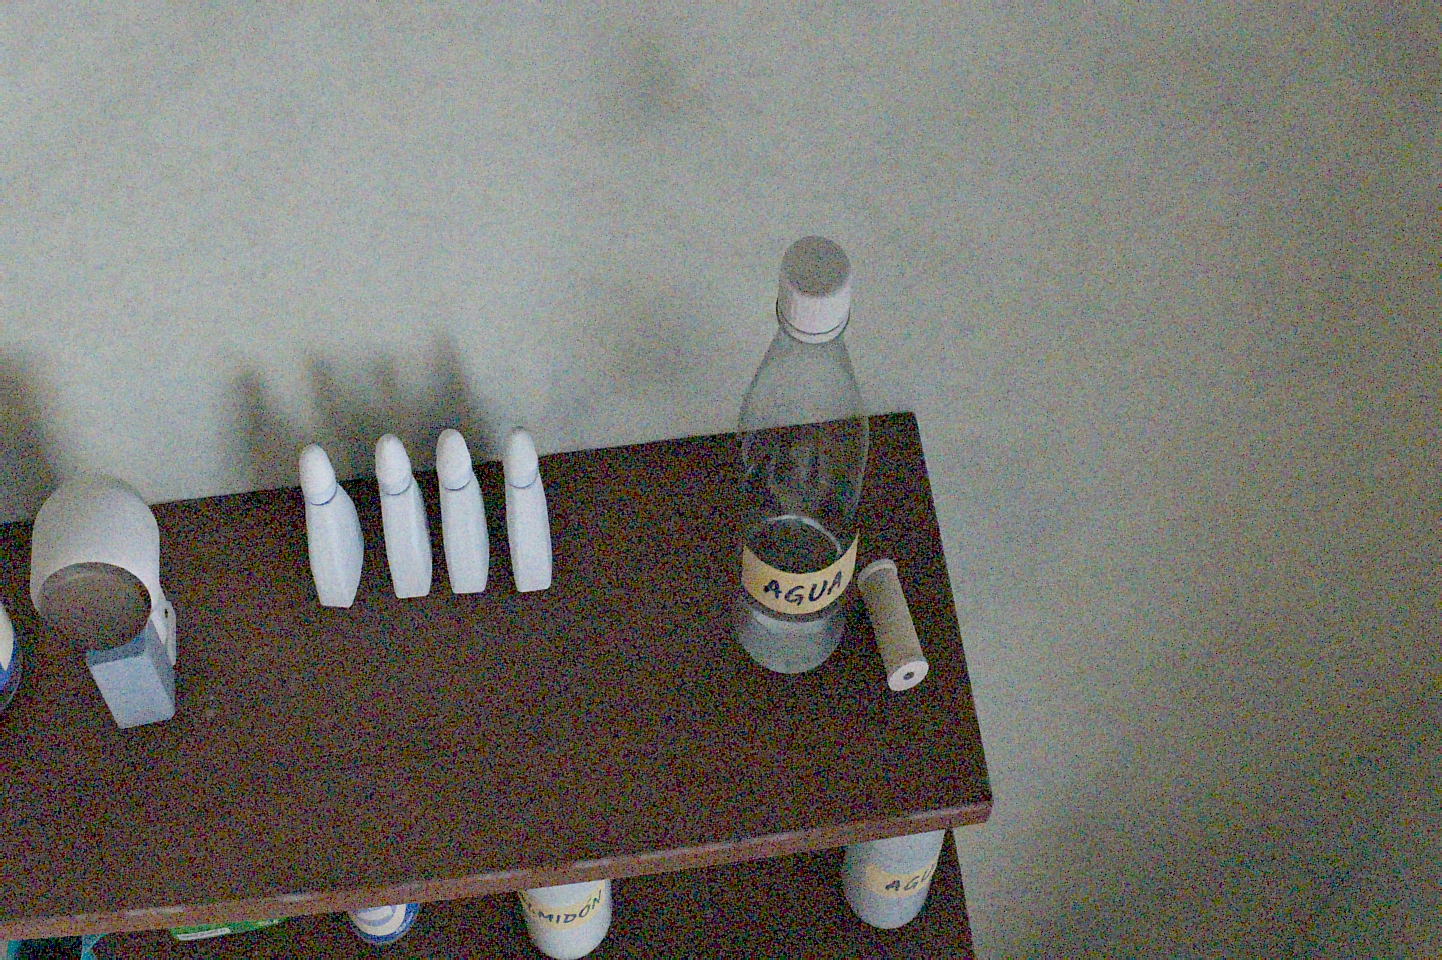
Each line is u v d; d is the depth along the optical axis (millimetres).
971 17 729
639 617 860
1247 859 1526
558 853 790
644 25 708
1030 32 740
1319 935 1695
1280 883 1592
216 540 882
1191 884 1546
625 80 729
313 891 777
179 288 779
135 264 762
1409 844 1473
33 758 809
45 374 806
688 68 729
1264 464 1028
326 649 848
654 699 835
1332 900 1658
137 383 822
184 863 782
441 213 771
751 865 1111
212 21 668
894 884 1029
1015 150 794
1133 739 1288
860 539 887
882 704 835
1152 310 899
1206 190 833
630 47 716
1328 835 1521
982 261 850
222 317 798
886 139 778
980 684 1181
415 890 783
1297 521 1086
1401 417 1013
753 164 778
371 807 801
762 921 1089
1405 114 808
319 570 837
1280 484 1049
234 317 799
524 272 809
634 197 783
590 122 744
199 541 882
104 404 830
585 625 857
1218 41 757
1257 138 809
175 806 798
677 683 840
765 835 797
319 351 827
